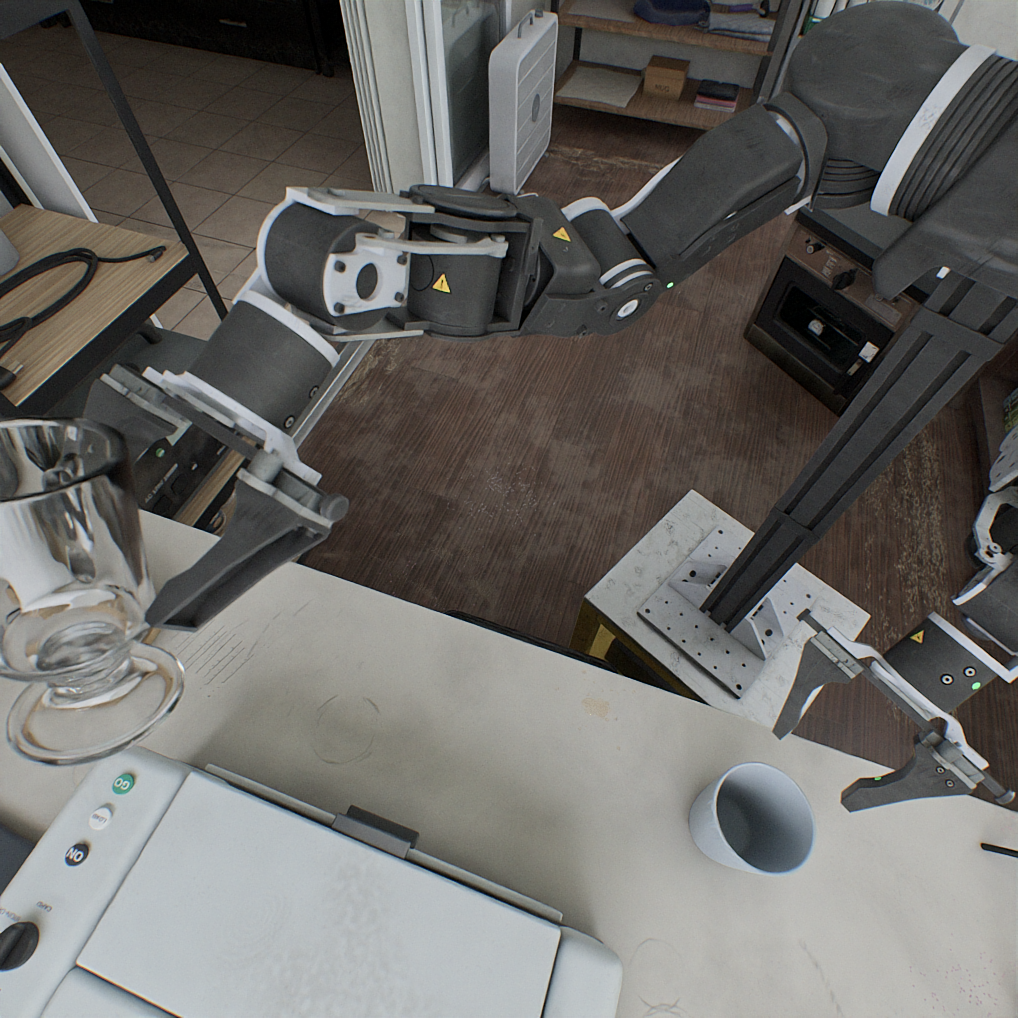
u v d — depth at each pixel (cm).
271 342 27.7
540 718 58.9
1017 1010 47.1
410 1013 36.0
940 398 47.6
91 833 41.0
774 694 88.2
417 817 53.8
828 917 50.2
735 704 87.3
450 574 150.7
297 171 259.4
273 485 26.6
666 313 210.3
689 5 251.4
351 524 158.4
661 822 54.0
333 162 264.3
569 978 37.2
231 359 27.4
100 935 37.8
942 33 37.7
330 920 38.5
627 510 162.8
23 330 73.5
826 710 133.5
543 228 37.0
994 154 34.6
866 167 41.8
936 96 36.1
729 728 58.8
